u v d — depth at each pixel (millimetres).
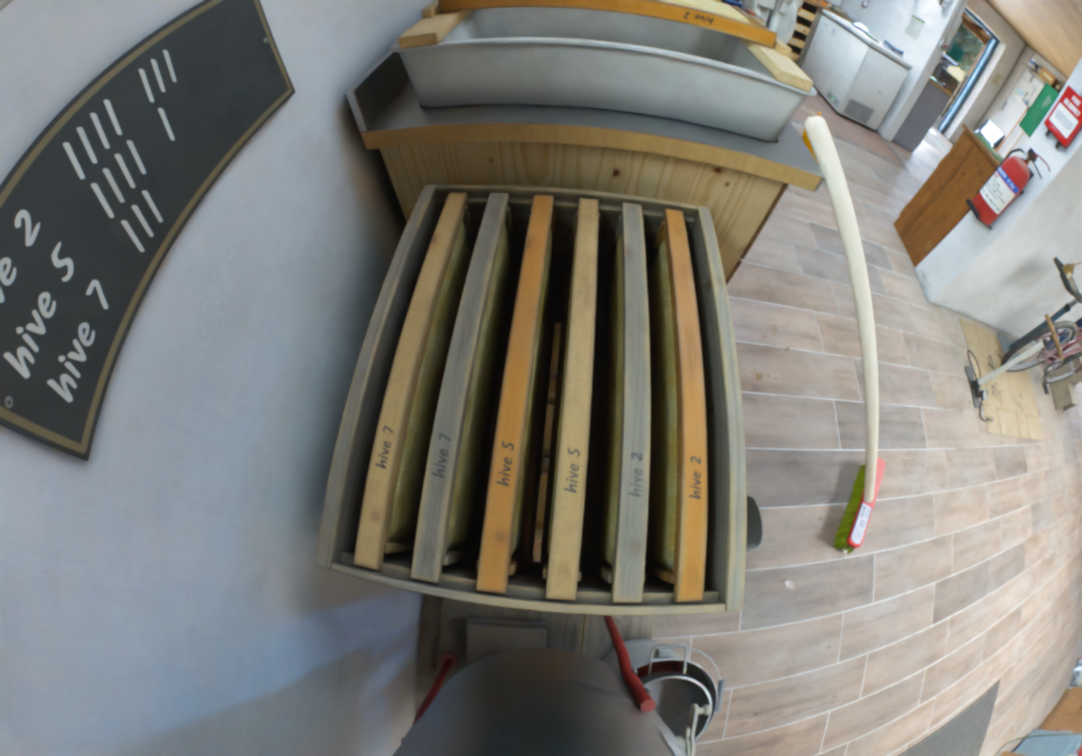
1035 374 1268
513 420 365
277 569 362
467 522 417
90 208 107
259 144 274
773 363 1248
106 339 145
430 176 538
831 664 813
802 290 1388
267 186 307
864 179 1829
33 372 80
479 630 853
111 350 150
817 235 1536
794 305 1354
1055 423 1103
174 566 204
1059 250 634
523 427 363
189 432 245
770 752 698
